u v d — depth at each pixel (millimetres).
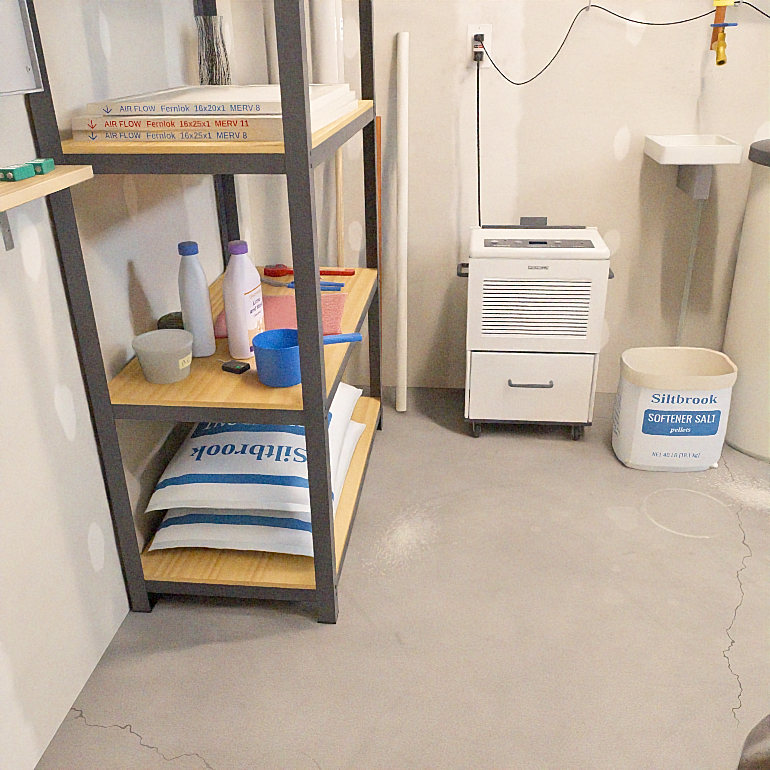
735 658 1506
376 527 1925
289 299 1947
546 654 1523
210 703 1427
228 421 1432
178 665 1515
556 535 1881
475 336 2186
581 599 1668
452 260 2481
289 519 1651
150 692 1454
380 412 2373
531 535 1883
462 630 1588
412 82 2266
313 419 1407
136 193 1639
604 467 2170
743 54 2143
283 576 1603
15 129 1201
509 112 2272
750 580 1717
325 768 1297
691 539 1857
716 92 2191
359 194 2423
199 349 1599
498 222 2413
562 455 2235
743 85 2176
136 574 1613
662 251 2397
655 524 1916
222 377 1517
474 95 2263
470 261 2095
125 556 1595
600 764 1295
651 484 2085
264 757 1319
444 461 2216
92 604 1496
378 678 1474
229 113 1303
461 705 1412
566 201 2363
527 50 2197
